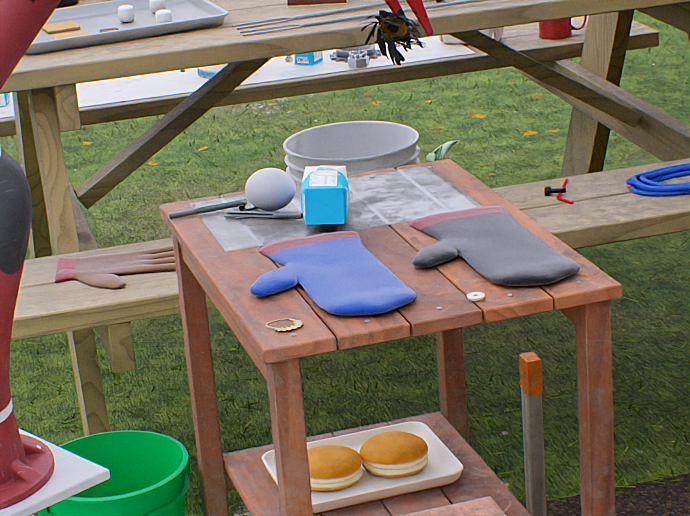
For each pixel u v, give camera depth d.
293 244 2.422
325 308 2.192
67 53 3.280
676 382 3.495
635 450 3.231
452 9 3.389
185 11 3.544
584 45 4.263
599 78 4.178
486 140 5.137
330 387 3.597
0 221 1.926
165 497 2.743
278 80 4.234
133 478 2.928
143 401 3.601
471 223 2.451
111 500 2.686
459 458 2.734
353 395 3.551
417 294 2.239
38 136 3.275
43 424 3.532
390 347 3.769
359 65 4.276
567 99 4.323
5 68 2.157
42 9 2.195
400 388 3.566
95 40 3.314
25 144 3.842
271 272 2.309
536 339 3.751
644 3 3.441
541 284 2.222
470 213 2.490
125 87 4.272
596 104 3.850
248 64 3.624
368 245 2.426
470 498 2.609
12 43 2.157
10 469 1.998
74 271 3.044
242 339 2.310
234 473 2.743
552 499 3.079
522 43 4.403
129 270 3.029
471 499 2.605
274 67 4.351
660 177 3.290
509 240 2.373
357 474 2.666
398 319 2.165
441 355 2.846
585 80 4.187
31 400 3.644
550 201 3.231
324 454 2.677
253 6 3.555
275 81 4.227
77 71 3.202
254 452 2.807
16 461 2.007
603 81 4.149
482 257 2.317
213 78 3.663
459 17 3.354
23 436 2.111
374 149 4.110
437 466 2.705
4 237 1.926
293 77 4.241
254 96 4.204
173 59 3.240
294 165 3.915
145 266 3.037
